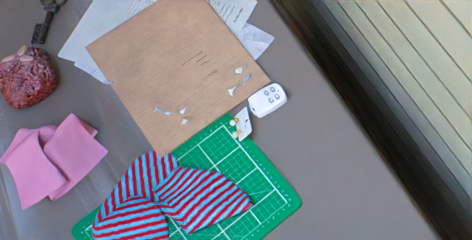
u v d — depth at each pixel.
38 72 1.406
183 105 1.388
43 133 1.344
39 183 1.332
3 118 1.411
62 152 1.335
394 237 1.252
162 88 1.411
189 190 1.294
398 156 1.895
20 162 1.349
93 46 1.465
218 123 1.370
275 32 1.456
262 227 1.273
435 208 1.833
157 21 1.482
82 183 1.338
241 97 1.390
